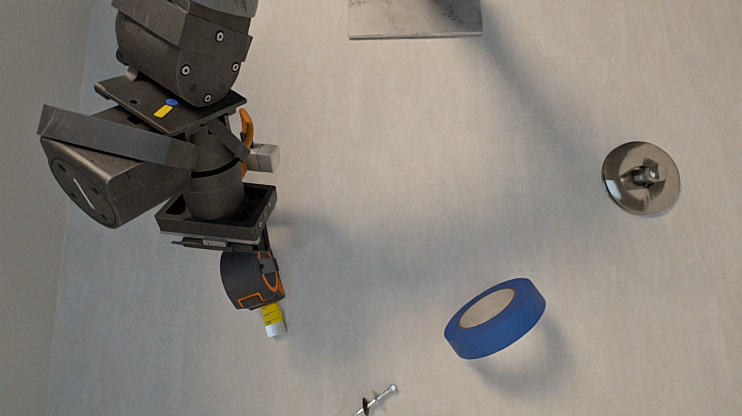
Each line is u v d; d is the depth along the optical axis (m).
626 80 0.510
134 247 0.465
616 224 0.474
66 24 0.478
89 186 0.208
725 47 0.520
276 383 0.438
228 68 0.242
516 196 0.480
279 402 0.434
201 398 0.434
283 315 0.451
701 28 0.525
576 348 0.447
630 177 0.476
